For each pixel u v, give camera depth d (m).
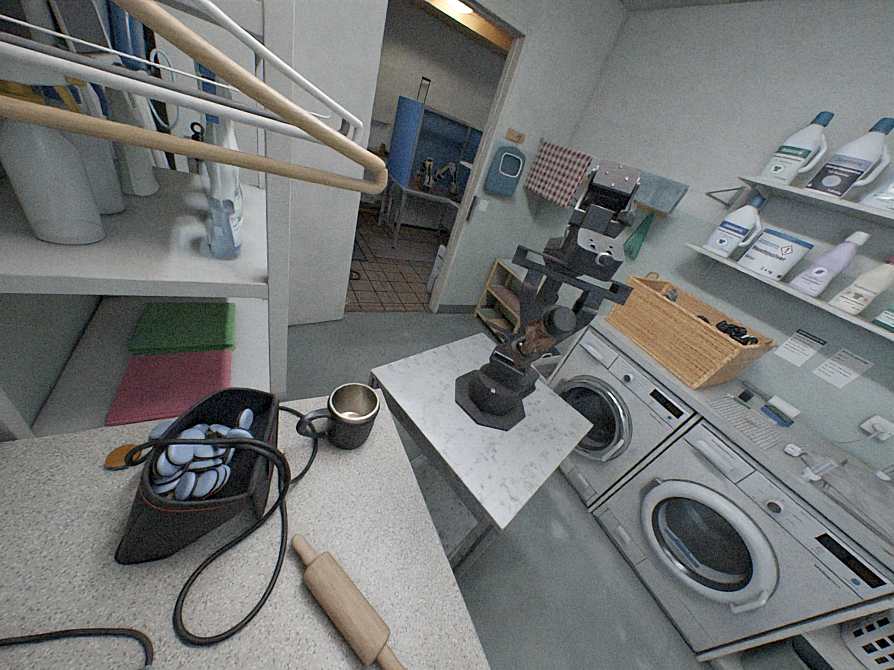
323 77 1.446
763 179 1.342
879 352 1.254
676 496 1.310
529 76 1.988
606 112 2.172
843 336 1.329
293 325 2.173
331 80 1.470
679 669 1.257
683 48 1.776
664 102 1.867
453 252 2.591
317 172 0.242
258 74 0.698
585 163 1.996
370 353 2.193
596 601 1.363
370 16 1.414
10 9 0.520
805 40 1.389
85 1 0.793
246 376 0.767
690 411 1.288
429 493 1.258
